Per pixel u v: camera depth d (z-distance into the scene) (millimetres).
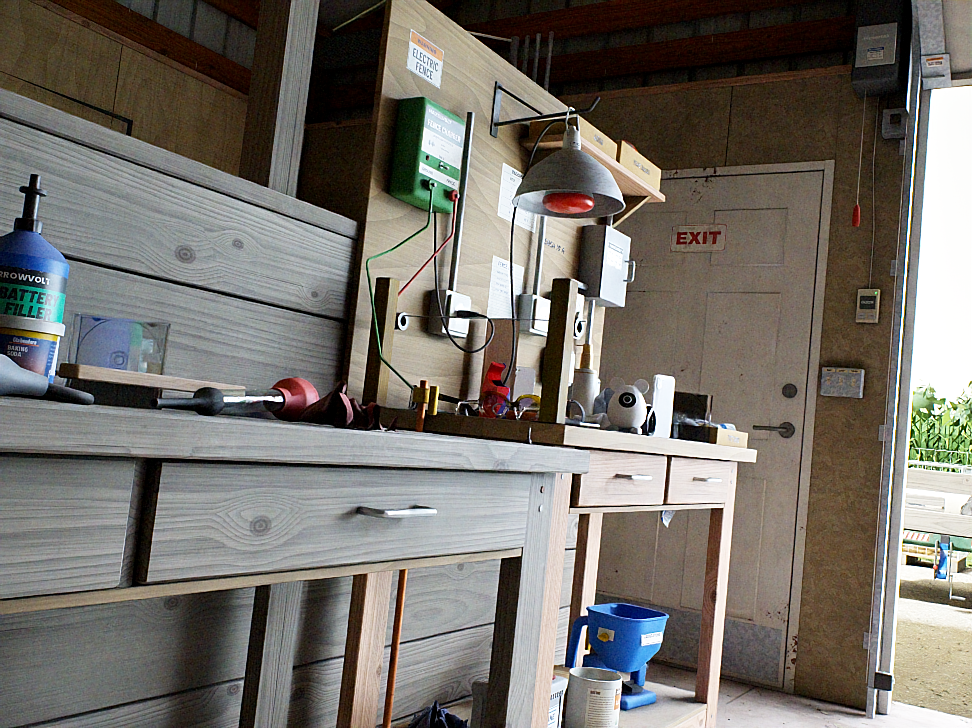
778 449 3772
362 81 5447
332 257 1967
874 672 3403
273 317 1835
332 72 5580
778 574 3714
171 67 4557
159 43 4684
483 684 1947
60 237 1449
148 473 873
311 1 1993
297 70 1968
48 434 743
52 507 779
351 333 2007
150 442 824
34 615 1443
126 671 1588
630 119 4295
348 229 1999
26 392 838
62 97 4089
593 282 2834
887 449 3469
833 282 3740
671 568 3942
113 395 1044
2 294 1198
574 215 2420
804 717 3314
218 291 1724
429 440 1175
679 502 2304
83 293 1487
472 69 2336
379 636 2003
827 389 3659
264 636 1718
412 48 2129
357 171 5119
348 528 1095
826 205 3787
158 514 868
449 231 2285
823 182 3806
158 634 1640
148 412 859
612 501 1975
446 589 2384
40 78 4000
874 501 3565
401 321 2049
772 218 3893
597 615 2498
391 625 2199
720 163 4045
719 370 3932
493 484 1360
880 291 3644
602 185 2186
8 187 1376
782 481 3749
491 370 2163
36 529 768
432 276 2235
